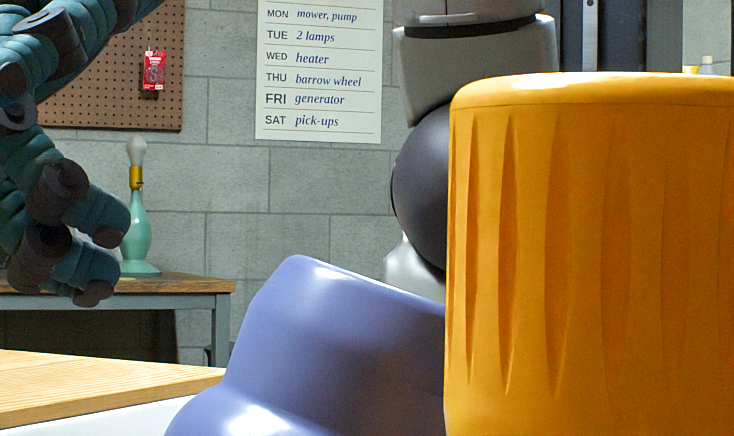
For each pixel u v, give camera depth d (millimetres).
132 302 4025
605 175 177
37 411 1956
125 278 4079
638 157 176
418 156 949
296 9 4800
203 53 4685
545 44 932
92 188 438
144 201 4620
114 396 2113
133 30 4569
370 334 353
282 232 4802
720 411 177
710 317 176
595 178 177
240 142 4740
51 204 433
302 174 4825
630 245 176
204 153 4693
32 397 2040
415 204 948
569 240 179
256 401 361
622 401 176
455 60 954
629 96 176
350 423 351
